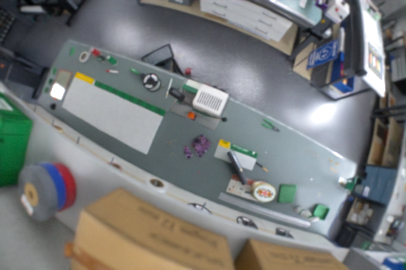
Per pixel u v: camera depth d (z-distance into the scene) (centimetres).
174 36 210.6
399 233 105.9
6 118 23.2
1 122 21.8
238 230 32.5
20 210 24.8
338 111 206.2
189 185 113.7
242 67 208.4
